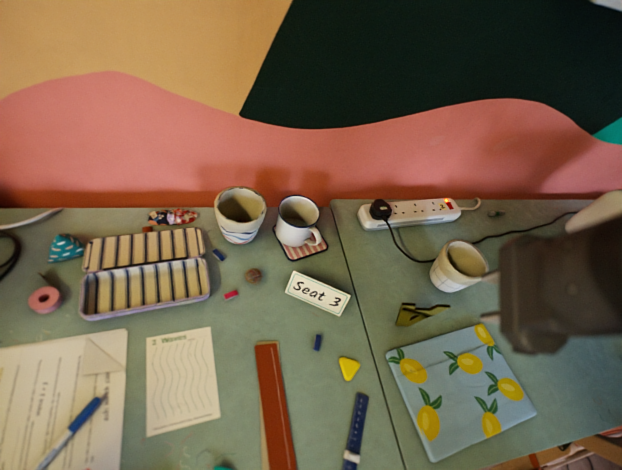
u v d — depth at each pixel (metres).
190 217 0.694
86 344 0.516
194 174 0.730
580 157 0.945
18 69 0.491
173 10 0.466
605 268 0.211
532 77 0.678
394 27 0.543
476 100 0.702
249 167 0.743
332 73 0.591
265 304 0.623
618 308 0.210
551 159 0.927
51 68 0.499
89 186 0.702
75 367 0.495
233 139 0.671
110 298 0.565
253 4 0.478
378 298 0.683
